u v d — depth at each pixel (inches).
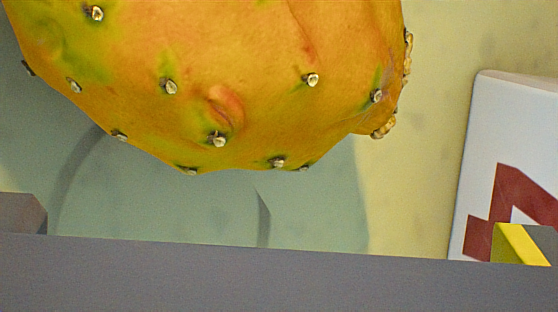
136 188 13.52
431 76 15.37
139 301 4.48
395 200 15.37
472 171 15.58
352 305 4.57
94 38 10.98
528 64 16.16
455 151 15.74
